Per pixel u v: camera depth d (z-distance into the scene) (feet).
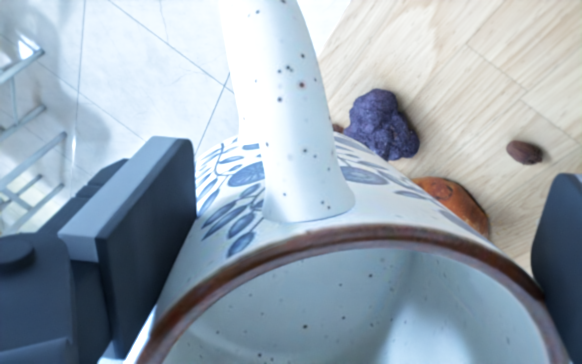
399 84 1.474
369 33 1.412
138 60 6.345
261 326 0.559
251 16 0.273
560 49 1.203
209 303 0.261
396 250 0.558
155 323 0.265
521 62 1.266
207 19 5.380
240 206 0.321
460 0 1.237
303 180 0.270
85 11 6.210
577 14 1.137
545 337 0.312
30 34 7.067
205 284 0.259
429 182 1.589
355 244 0.264
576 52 1.190
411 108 1.508
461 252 0.278
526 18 1.193
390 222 0.269
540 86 1.283
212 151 0.489
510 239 1.661
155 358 0.266
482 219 1.600
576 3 1.124
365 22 1.395
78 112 7.818
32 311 0.172
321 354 0.580
